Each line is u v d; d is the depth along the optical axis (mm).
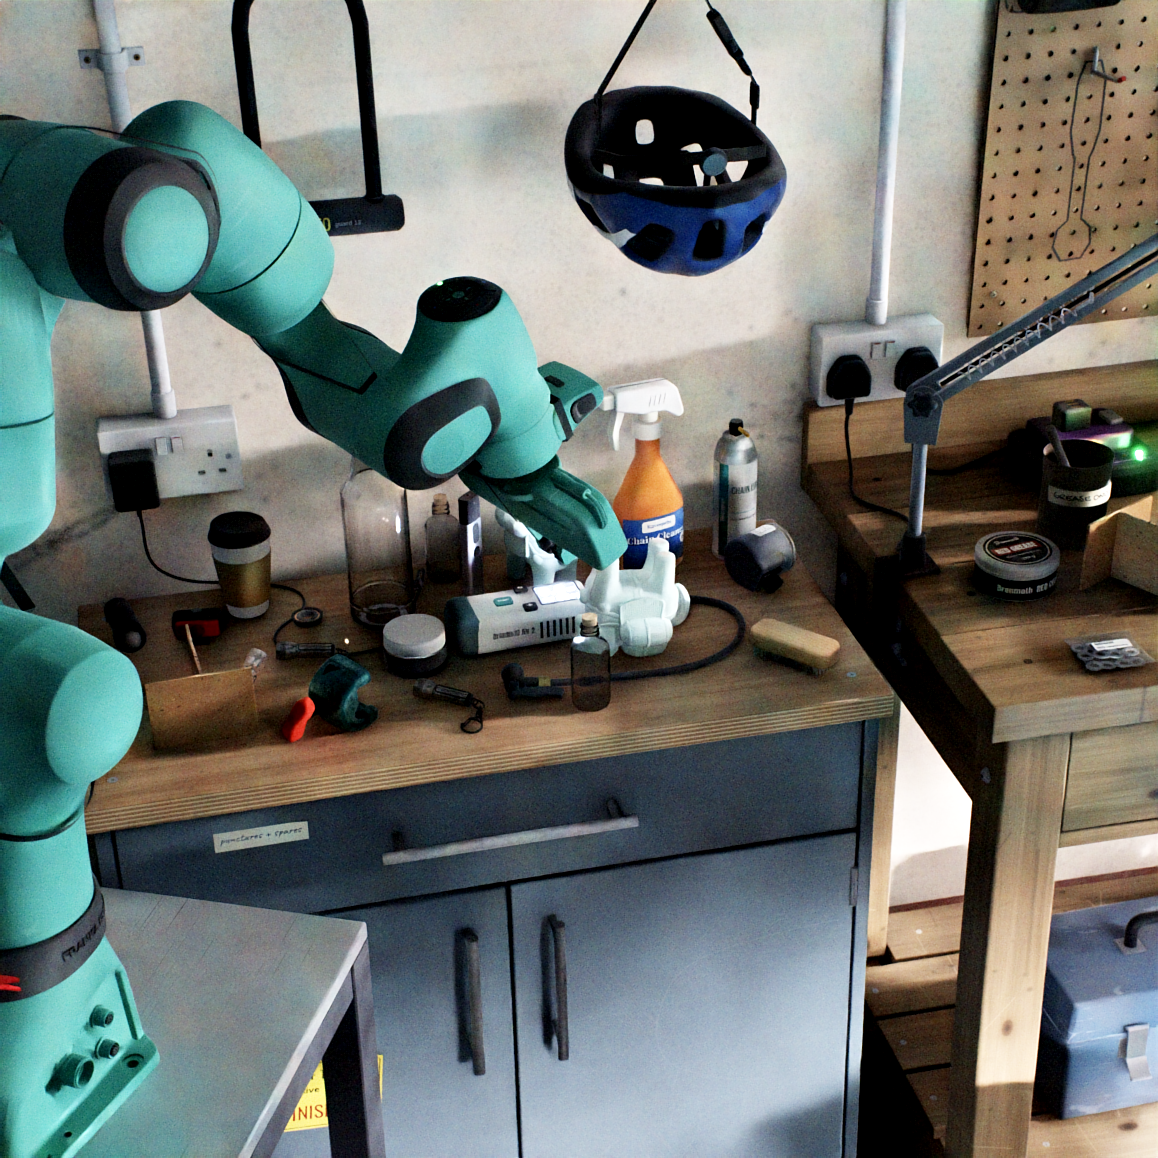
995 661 1964
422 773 1928
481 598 2107
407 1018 2095
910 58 2181
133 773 1916
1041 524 2172
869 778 2080
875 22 2153
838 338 2276
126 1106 1504
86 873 1478
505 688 2013
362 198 2049
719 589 2203
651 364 2285
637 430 2161
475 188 2139
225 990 1612
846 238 2265
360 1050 1706
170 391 2154
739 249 1928
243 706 1950
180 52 2008
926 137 2228
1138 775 2016
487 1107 2179
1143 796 2031
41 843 1412
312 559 2308
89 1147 1470
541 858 2035
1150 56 2215
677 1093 2233
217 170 1386
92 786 1445
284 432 2225
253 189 1410
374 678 2055
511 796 1990
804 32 2140
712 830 2067
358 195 2115
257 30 2014
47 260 1303
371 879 2000
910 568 2120
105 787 1897
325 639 2126
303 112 2061
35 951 1449
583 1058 2177
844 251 2272
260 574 2141
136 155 1289
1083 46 2192
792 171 2211
